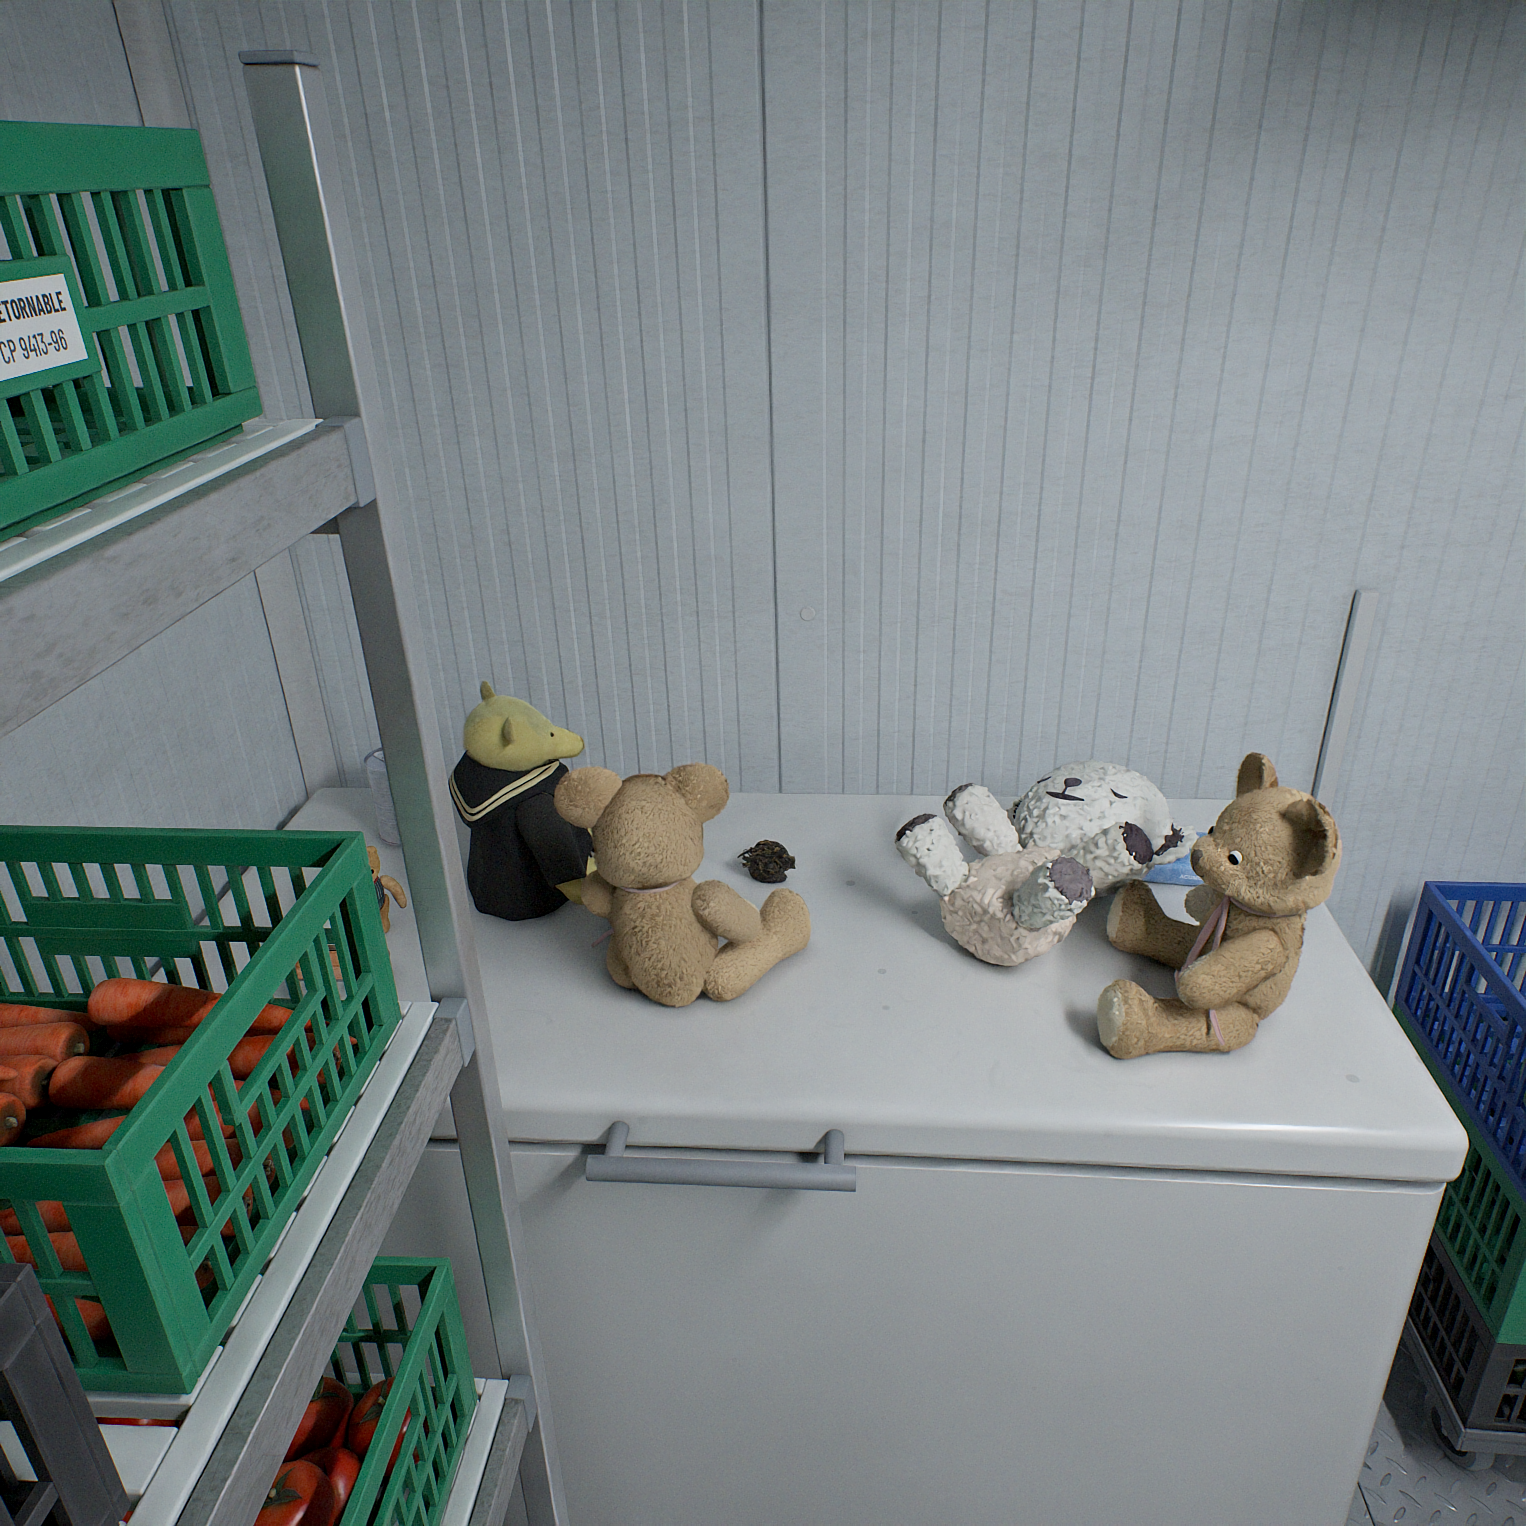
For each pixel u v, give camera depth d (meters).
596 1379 1.284
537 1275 1.217
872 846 1.486
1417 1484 1.645
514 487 1.564
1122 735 1.657
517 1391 1.107
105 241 0.554
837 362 1.460
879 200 1.376
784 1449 1.311
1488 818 1.669
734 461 1.524
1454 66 1.278
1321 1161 1.057
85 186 0.531
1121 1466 1.275
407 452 1.556
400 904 1.339
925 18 1.293
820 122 1.343
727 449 1.518
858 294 1.421
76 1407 0.533
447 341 1.486
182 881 1.449
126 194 0.566
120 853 0.831
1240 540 1.518
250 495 0.595
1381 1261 1.110
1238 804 1.076
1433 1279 1.625
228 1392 0.633
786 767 1.721
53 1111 0.824
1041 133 1.331
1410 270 1.367
